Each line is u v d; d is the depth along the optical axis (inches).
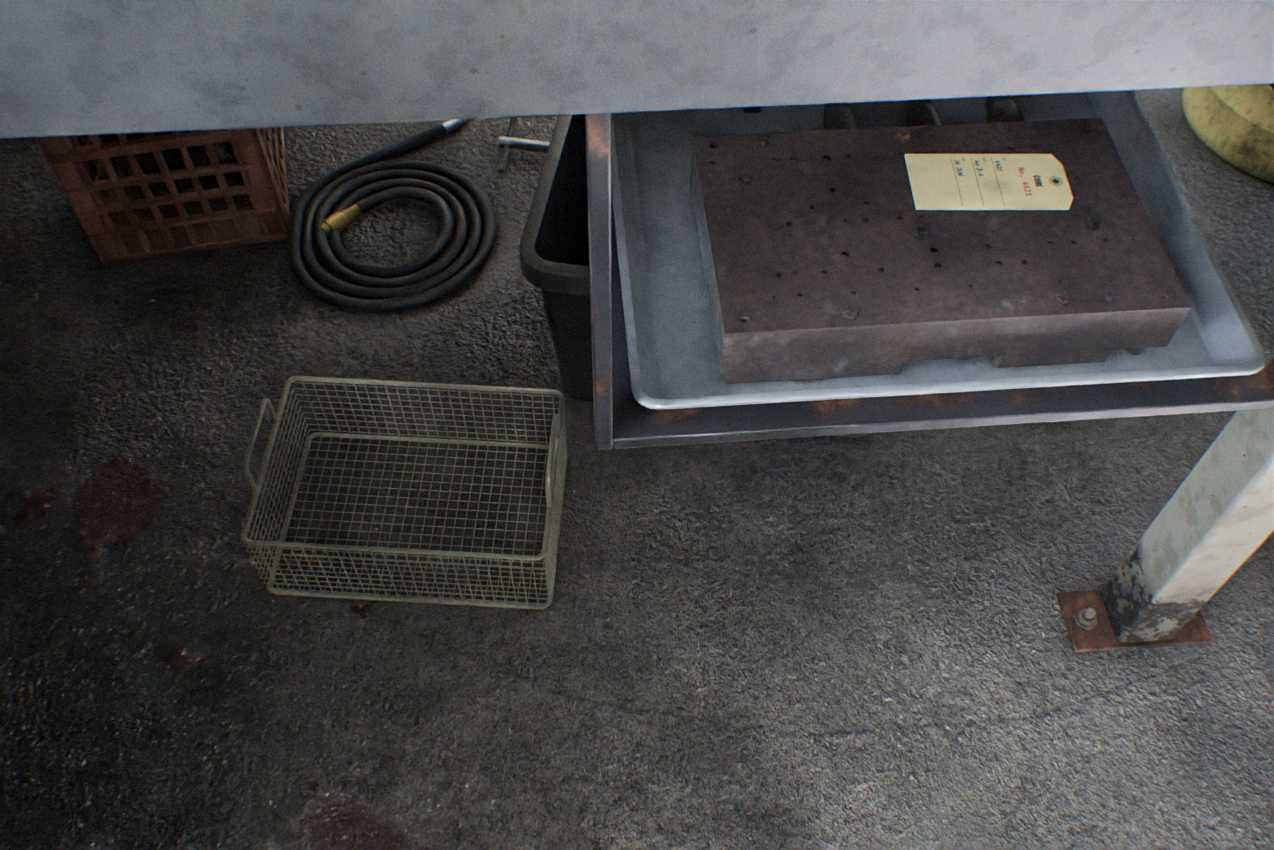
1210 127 67.57
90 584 50.87
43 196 64.60
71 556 51.65
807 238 33.14
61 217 63.69
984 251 32.96
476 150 67.42
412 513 53.23
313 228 62.64
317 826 45.04
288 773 46.21
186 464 54.56
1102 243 33.22
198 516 52.94
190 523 52.72
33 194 64.68
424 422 56.19
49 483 53.82
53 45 20.09
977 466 55.28
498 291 61.15
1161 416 57.19
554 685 48.54
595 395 30.29
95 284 60.93
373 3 19.95
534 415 53.25
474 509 53.41
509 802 45.70
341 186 64.35
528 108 22.08
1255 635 50.45
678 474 54.72
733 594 51.13
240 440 55.39
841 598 51.11
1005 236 33.32
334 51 20.67
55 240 62.69
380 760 46.58
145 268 61.64
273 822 45.10
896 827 45.41
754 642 49.82
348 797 45.70
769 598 51.05
